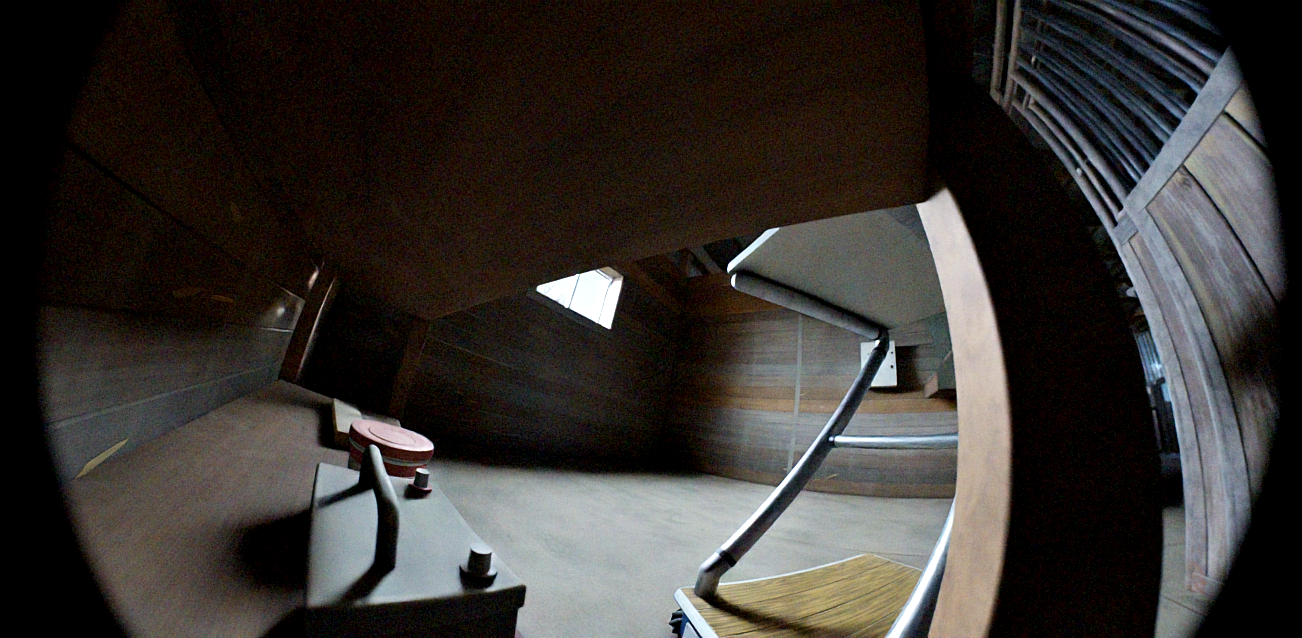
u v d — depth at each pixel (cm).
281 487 18.4
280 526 13.0
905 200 15.0
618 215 23.9
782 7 7.7
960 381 11.0
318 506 9.8
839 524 131.6
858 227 49.8
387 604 6.6
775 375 320.2
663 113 14.3
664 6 8.7
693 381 382.2
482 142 17.5
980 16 144.7
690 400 372.8
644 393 356.1
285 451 25.9
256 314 35.7
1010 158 8.0
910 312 73.5
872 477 211.0
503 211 25.6
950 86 10.0
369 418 71.7
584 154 18.1
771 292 74.3
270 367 50.5
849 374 269.4
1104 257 175.5
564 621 41.8
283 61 7.4
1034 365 5.8
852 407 70.8
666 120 14.8
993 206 8.4
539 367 247.2
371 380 136.8
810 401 283.4
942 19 7.0
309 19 5.8
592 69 12.2
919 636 13.6
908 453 199.3
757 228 22.0
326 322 116.1
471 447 177.2
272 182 25.8
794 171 16.1
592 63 11.8
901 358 239.3
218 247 18.3
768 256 66.6
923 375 218.4
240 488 12.3
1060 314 5.4
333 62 9.1
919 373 221.8
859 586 44.0
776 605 41.0
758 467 284.8
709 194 19.8
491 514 87.5
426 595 8.6
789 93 11.5
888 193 15.1
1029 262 6.8
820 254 61.0
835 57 9.0
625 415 325.9
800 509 171.5
